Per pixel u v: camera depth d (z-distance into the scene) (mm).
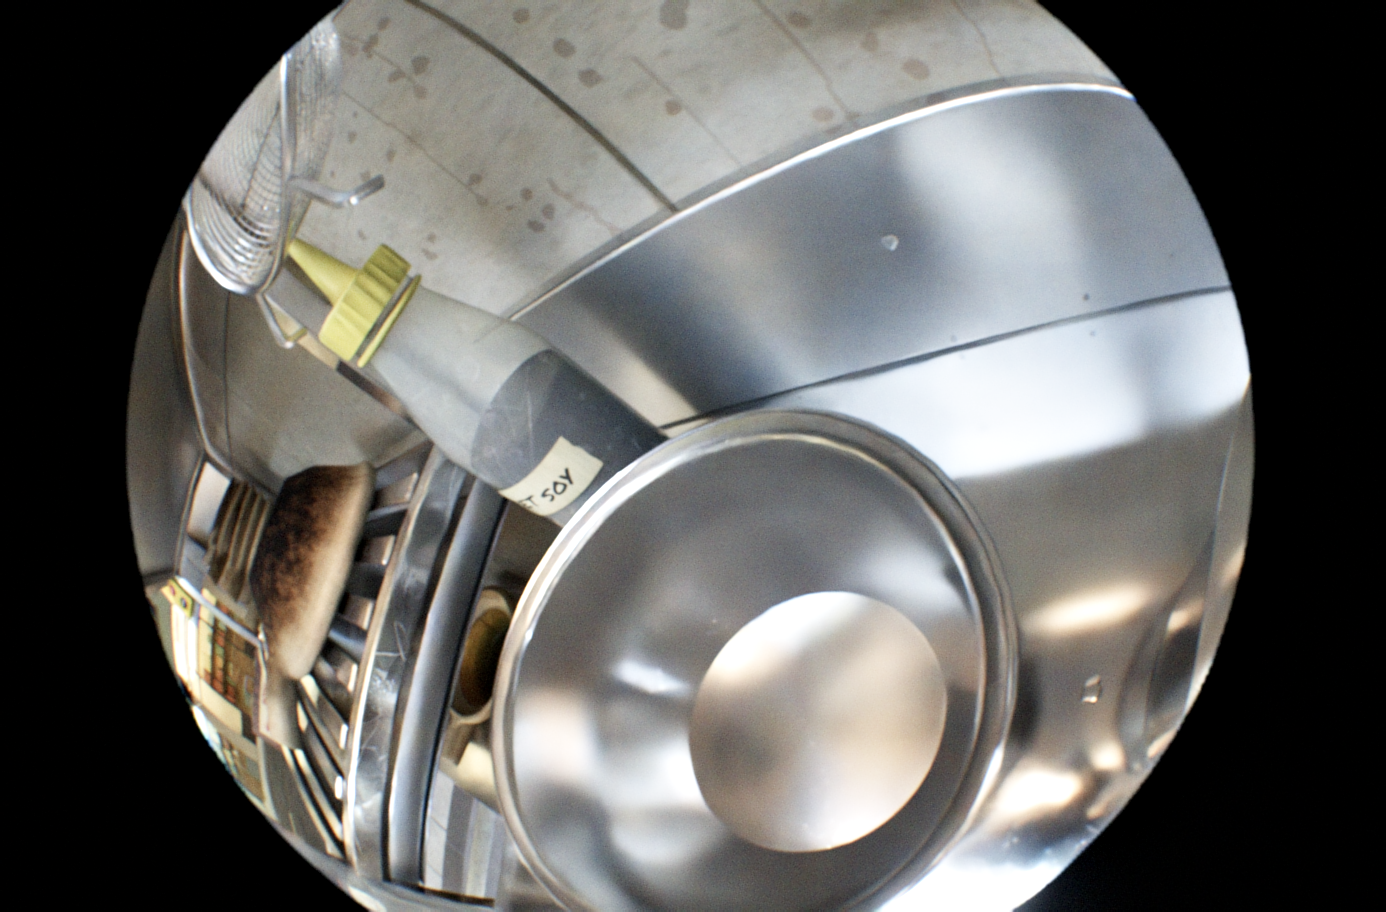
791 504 165
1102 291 141
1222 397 89
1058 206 122
